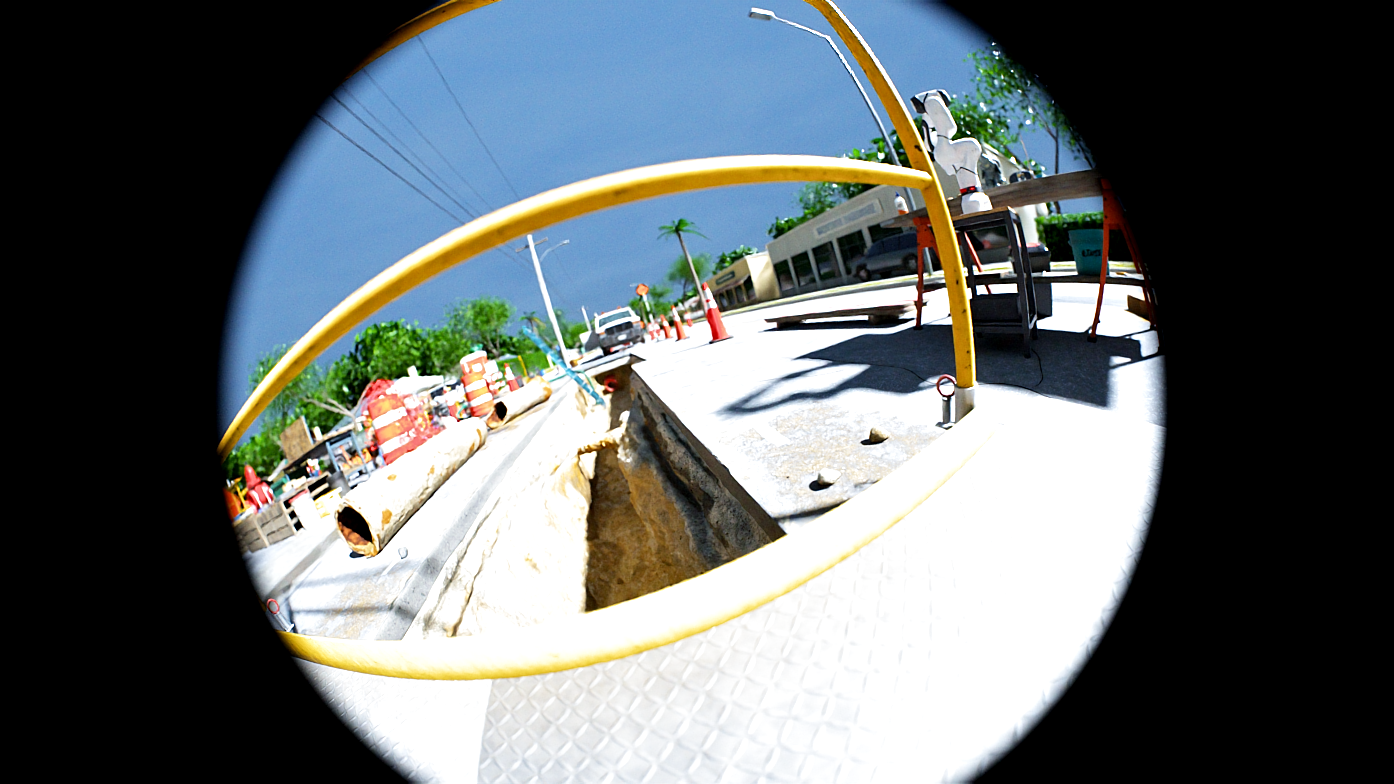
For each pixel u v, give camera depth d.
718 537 0.850
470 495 1.273
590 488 3.309
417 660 0.247
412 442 2.553
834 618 0.302
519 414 3.564
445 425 3.044
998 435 0.461
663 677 0.286
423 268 0.217
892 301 2.364
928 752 0.094
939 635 0.209
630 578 2.006
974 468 0.423
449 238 0.218
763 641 0.306
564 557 1.823
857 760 0.122
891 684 0.187
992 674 0.126
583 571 2.009
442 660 0.259
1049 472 0.297
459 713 0.208
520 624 1.039
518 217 0.234
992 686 0.114
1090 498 0.194
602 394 9.792
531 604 1.229
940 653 0.188
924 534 0.359
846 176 0.314
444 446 1.696
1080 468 0.248
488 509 1.344
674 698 0.253
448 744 0.149
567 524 2.267
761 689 0.241
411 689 0.224
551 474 2.337
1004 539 0.264
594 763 0.169
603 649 0.315
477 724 0.198
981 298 0.983
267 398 0.156
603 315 15.916
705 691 0.256
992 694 0.106
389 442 2.515
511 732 0.198
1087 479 0.221
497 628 0.923
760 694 0.235
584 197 0.247
